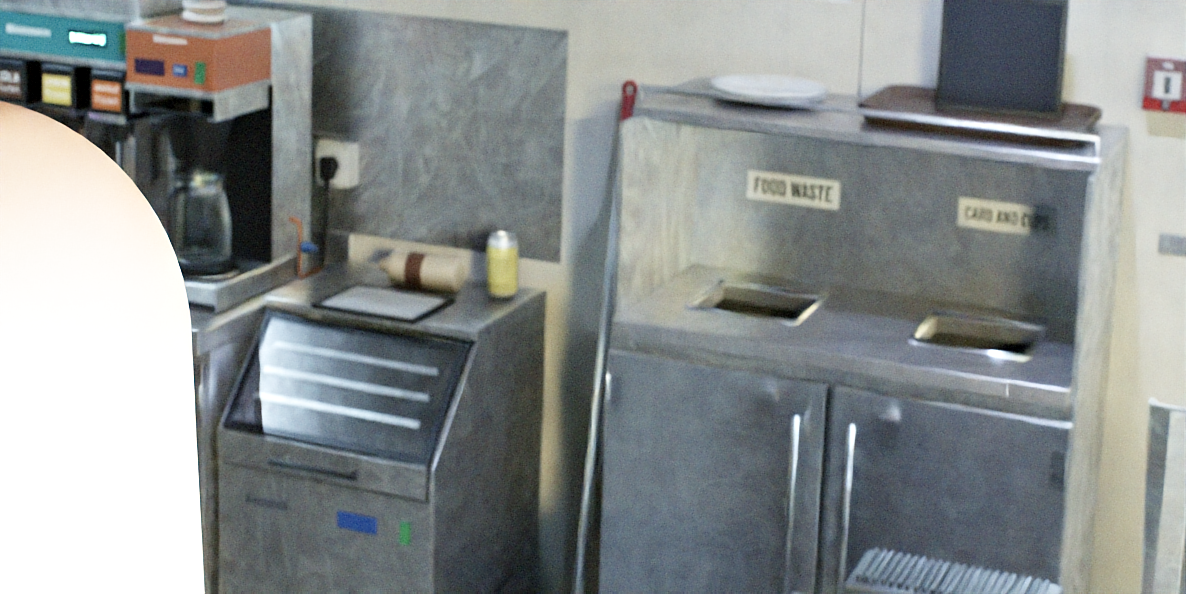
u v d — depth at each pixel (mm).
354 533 4128
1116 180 3889
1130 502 4128
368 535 4116
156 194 4527
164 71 4213
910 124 3824
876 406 3784
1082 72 4019
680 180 4252
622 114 4375
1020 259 4118
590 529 4608
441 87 4561
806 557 3889
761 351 3844
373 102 4632
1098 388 3965
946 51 3942
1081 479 3860
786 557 3853
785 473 3876
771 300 4207
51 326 490
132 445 510
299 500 4165
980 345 4180
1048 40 3901
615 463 4009
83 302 497
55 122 536
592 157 4451
